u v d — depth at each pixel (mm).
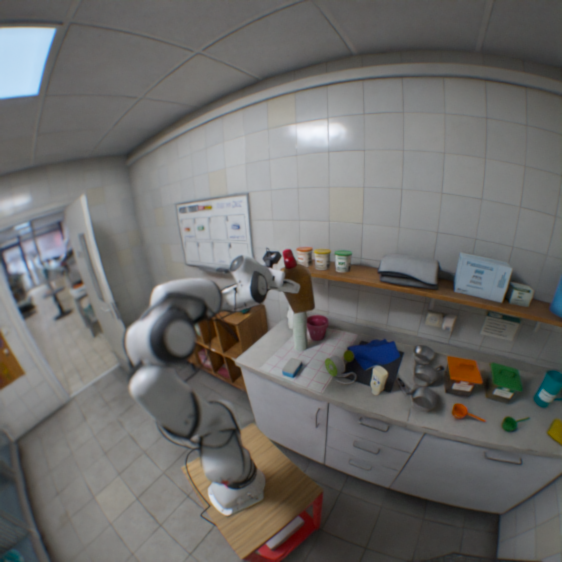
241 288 752
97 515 892
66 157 1254
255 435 904
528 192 706
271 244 1532
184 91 961
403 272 969
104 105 781
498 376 868
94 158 1587
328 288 1466
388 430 934
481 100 621
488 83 560
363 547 944
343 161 1076
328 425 1163
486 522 897
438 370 1116
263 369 1207
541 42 253
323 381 1120
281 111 1071
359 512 1159
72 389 1951
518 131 604
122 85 670
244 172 1373
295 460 1543
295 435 1390
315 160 1139
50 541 547
